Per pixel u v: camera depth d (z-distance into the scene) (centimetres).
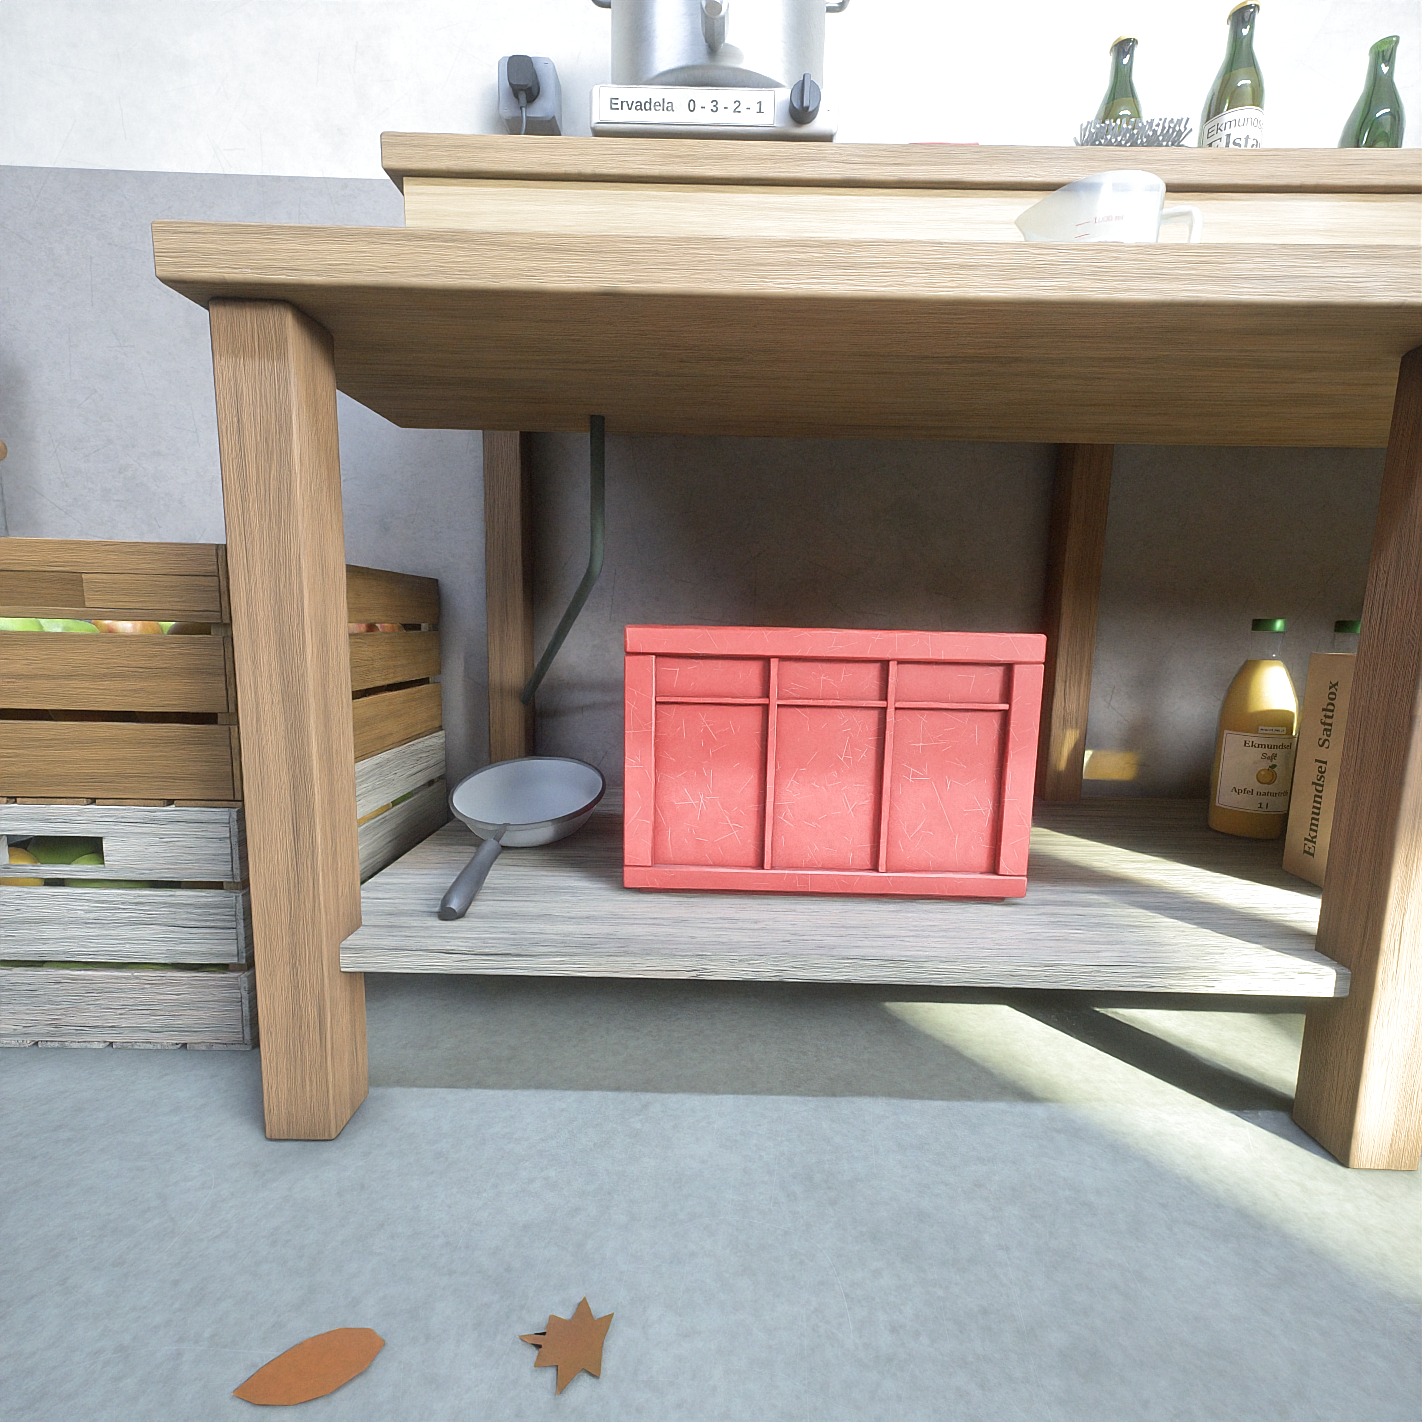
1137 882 76.8
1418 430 53.5
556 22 104.4
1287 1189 56.0
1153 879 77.8
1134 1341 43.7
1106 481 105.9
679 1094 65.0
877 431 79.5
